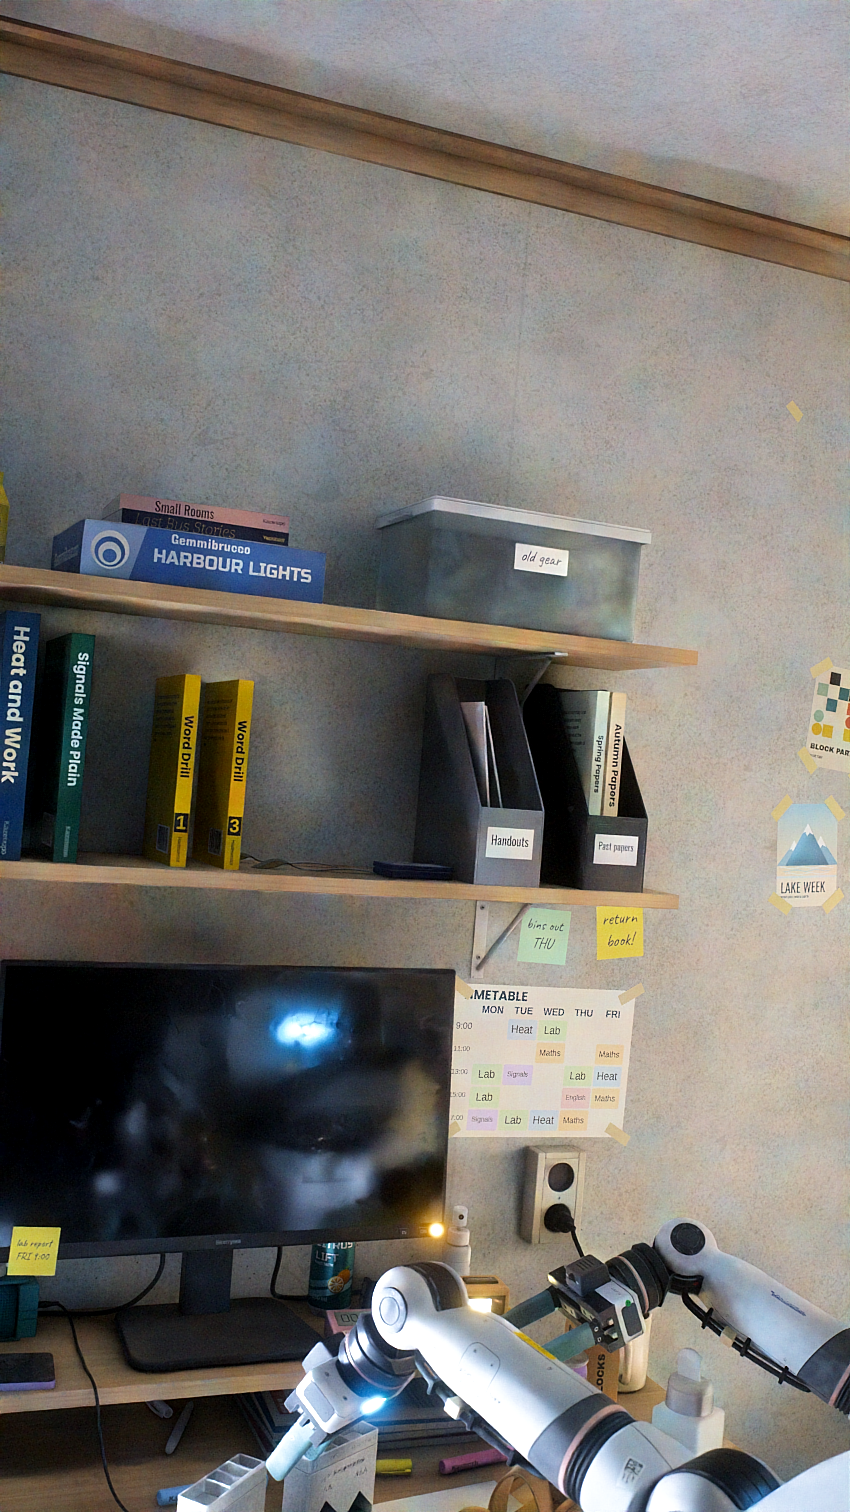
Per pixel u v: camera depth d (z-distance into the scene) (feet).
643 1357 6.065
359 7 5.069
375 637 5.782
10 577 4.851
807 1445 6.953
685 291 6.599
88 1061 5.180
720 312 6.671
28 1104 5.084
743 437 6.728
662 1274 4.986
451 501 5.467
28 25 5.355
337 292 5.975
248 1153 5.401
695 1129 6.686
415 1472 5.210
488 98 5.676
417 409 6.115
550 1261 6.413
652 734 6.568
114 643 5.654
